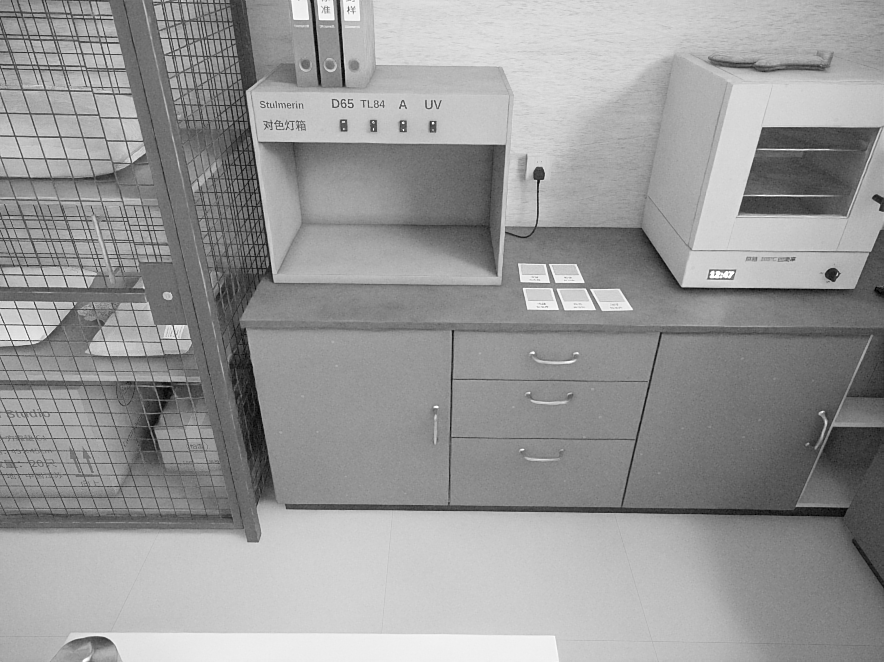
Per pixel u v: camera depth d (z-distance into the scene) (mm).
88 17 2001
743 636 1904
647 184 2277
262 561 2107
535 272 2030
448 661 1018
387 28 2011
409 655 1025
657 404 1956
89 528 2218
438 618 1938
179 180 1496
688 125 1884
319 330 1819
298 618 1934
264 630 1900
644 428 2008
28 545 2156
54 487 2182
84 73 2088
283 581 2043
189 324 1712
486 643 1044
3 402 1985
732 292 1936
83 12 1994
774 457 2070
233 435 1914
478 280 1946
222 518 2144
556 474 2115
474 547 2163
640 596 2012
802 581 2068
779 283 1914
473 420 1994
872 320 1803
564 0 1968
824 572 2099
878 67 1802
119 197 1580
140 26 1323
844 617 1963
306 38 1650
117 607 1962
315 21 1673
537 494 2165
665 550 2163
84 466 2136
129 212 2342
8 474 2028
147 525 2132
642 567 2104
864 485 2052
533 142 2199
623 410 1969
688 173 1879
